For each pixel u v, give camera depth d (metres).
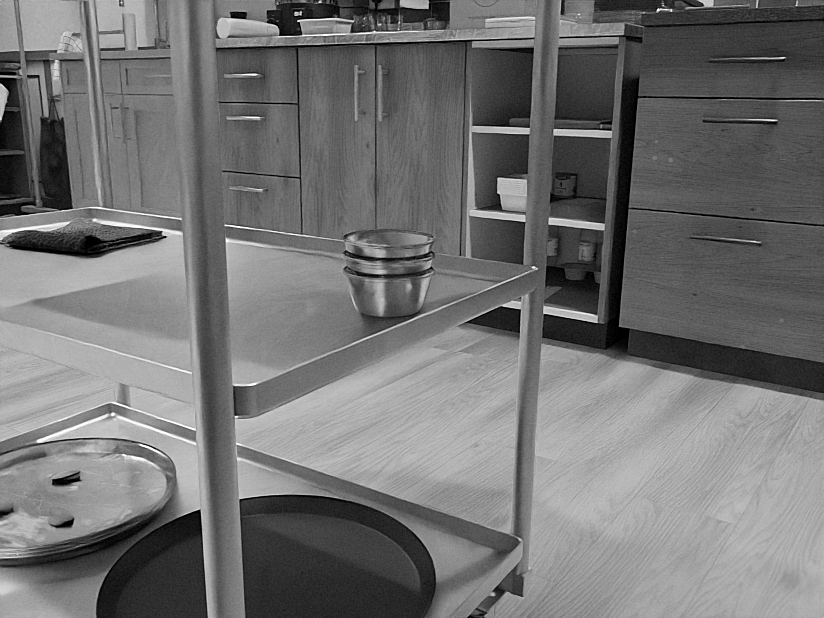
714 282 2.043
